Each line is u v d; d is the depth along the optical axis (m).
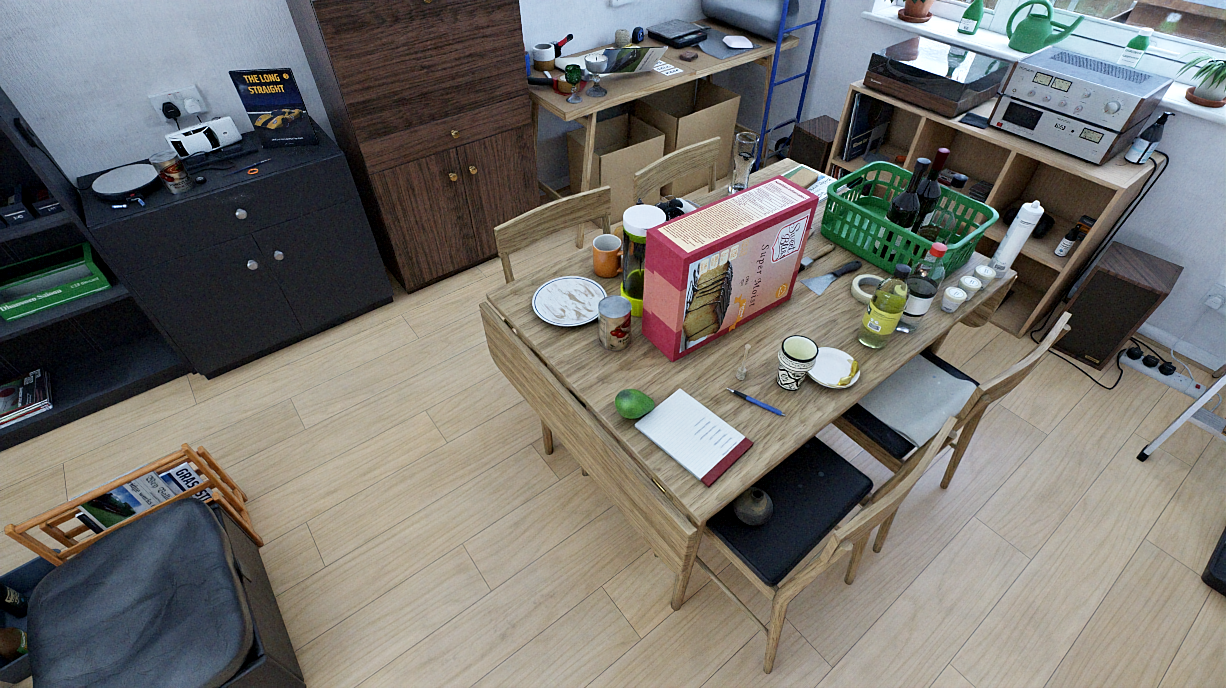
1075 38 2.423
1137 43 2.183
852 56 3.018
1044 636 1.664
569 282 1.591
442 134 2.318
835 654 1.632
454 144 2.375
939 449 1.261
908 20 2.729
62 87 1.851
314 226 2.206
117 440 2.141
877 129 2.773
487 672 1.599
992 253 2.815
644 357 1.413
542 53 2.665
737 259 1.296
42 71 1.803
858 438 1.680
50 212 1.840
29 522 1.461
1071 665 1.611
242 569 1.482
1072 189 2.434
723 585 1.572
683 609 1.718
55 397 2.182
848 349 1.432
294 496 1.980
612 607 1.722
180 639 1.300
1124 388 2.319
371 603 1.730
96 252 2.090
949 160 2.784
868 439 1.649
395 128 2.188
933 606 1.724
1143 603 1.729
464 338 2.518
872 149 2.929
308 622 1.691
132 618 1.345
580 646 1.646
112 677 1.250
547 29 2.766
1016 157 2.241
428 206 2.464
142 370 2.279
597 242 1.614
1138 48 2.188
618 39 2.921
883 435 1.605
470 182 2.524
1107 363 2.415
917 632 1.673
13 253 1.997
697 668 1.607
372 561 1.820
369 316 2.617
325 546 1.854
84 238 2.098
